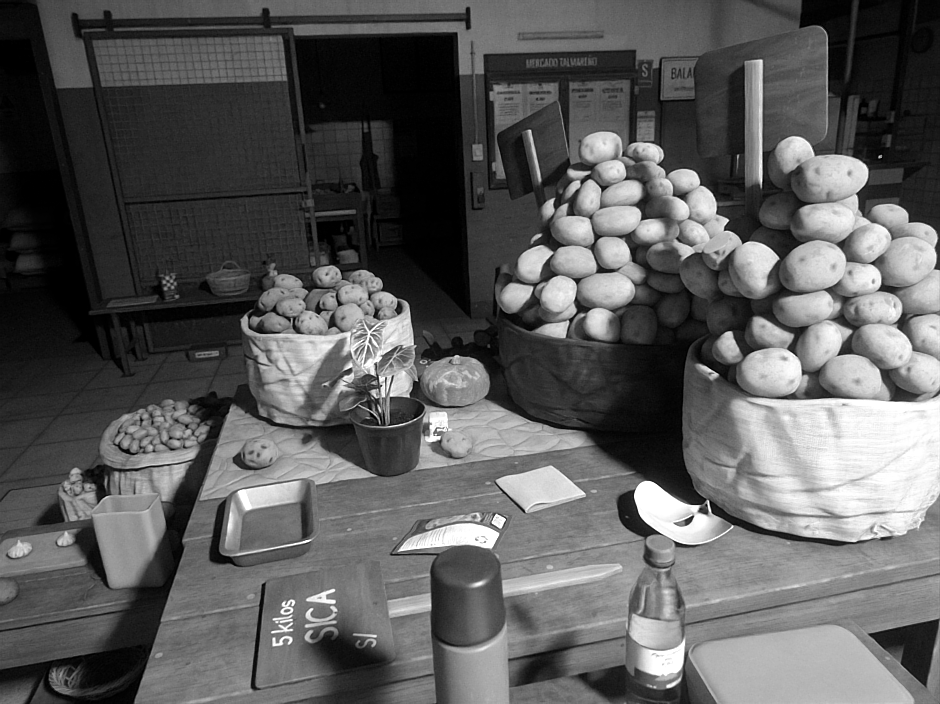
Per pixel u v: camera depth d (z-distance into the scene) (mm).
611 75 4931
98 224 4606
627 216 1404
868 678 731
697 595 979
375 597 986
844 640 784
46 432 3626
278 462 1434
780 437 1034
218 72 4484
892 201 7061
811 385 1030
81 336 5414
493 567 641
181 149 4575
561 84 4876
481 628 633
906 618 1089
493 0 4703
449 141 8809
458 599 622
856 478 1008
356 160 8640
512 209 5172
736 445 1085
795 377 1007
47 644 1503
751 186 1194
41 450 3413
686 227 1478
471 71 4812
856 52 9116
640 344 1393
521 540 1128
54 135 4306
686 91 5133
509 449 1443
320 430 1578
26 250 7234
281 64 4547
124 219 4562
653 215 1457
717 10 5045
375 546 1131
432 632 662
